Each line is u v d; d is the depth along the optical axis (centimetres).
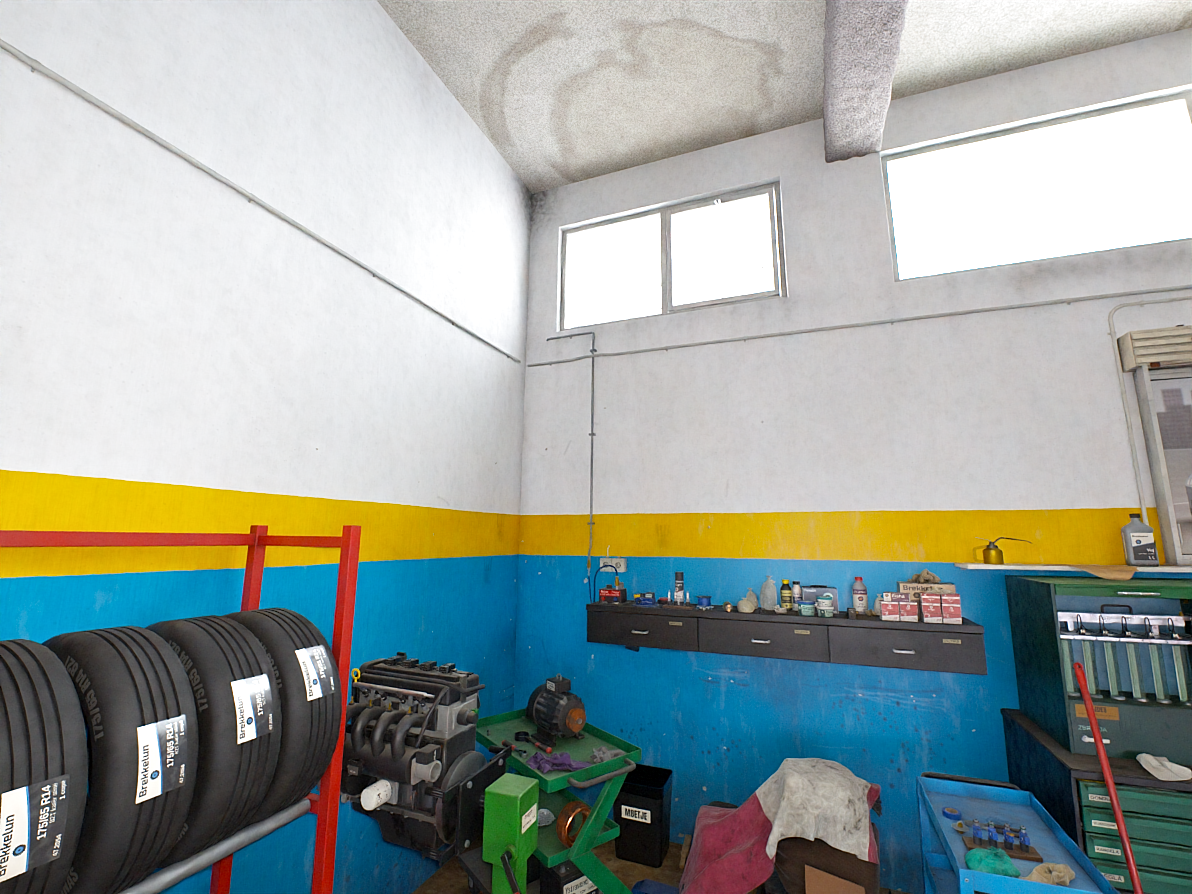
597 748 238.5
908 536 269.7
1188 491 229.3
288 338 200.4
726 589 299.2
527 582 347.3
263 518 186.9
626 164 369.5
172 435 160.6
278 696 130.8
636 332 348.7
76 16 141.8
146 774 101.1
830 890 191.8
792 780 212.2
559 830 206.5
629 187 370.4
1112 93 267.9
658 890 246.2
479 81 301.5
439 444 282.1
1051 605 195.8
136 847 100.2
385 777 154.0
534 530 352.0
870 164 309.5
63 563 134.2
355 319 232.2
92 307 143.1
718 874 206.5
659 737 299.0
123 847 97.8
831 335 301.3
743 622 263.0
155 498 155.3
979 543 257.5
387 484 244.8
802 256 315.5
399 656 192.6
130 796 98.4
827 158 315.2
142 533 143.7
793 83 300.7
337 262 224.4
